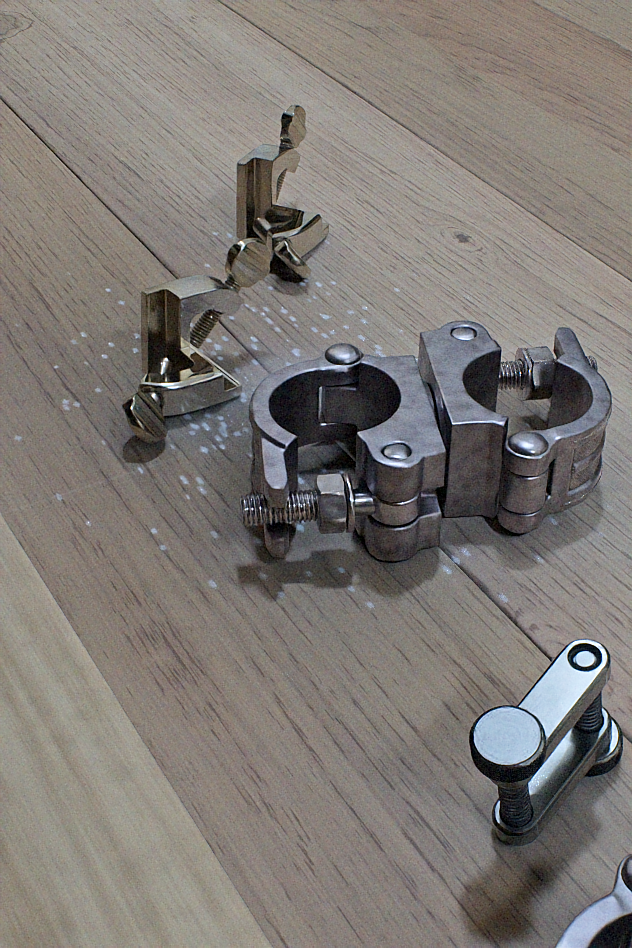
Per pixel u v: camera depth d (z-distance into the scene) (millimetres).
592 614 510
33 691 204
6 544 229
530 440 520
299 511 516
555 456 529
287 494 510
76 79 894
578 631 503
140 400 581
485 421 526
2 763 193
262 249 624
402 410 531
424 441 516
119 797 189
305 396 566
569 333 586
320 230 720
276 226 703
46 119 846
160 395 595
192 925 173
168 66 911
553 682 417
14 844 183
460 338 572
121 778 191
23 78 895
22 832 184
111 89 882
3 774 192
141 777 192
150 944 171
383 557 530
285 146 733
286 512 516
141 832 184
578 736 442
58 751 195
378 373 555
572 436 527
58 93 876
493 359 567
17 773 192
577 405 567
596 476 555
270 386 551
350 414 574
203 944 171
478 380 569
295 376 558
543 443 520
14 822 186
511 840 427
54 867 180
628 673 487
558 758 438
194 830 185
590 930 359
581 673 417
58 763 193
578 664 420
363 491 521
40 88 882
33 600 219
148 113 853
